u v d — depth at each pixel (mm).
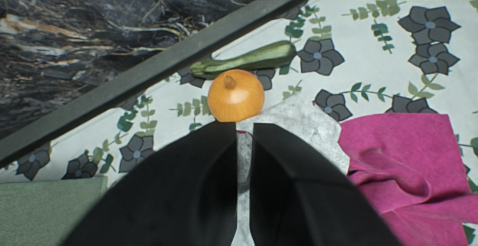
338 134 213
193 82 298
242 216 219
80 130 308
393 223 173
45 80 276
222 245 79
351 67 262
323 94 257
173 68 315
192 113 282
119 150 285
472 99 225
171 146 60
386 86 246
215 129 77
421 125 223
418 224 191
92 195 245
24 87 270
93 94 327
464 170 203
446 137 216
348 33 278
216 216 62
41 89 285
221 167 58
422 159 213
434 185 200
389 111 236
